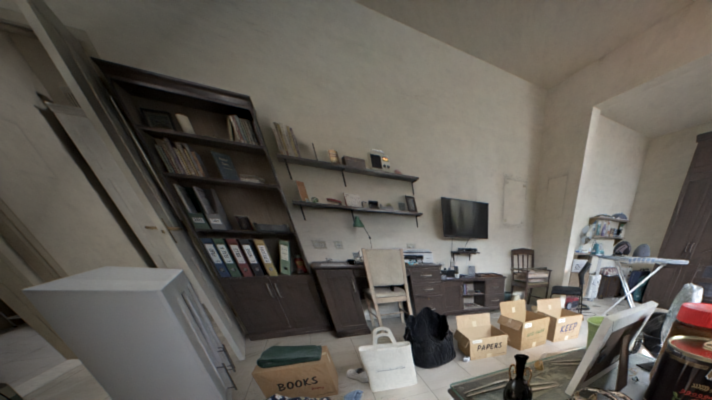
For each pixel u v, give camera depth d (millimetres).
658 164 4634
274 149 2314
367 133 2592
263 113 2187
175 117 1959
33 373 1916
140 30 1746
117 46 1730
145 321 1168
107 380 1165
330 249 2878
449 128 2939
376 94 2495
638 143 4518
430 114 2788
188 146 1948
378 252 2453
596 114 2962
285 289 2595
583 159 3160
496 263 4123
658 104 3529
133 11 1705
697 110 3643
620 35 2406
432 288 3116
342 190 2696
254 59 2038
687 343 343
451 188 3248
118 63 1759
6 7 1507
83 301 1039
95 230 2648
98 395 1693
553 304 3125
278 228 2546
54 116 2617
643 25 2289
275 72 2121
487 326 2708
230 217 2349
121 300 1100
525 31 2402
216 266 2274
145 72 1671
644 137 4527
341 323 2760
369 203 2790
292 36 2082
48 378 1856
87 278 1233
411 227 3213
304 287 2671
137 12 1713
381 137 2663
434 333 2462
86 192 2697
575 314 3026
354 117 2489
